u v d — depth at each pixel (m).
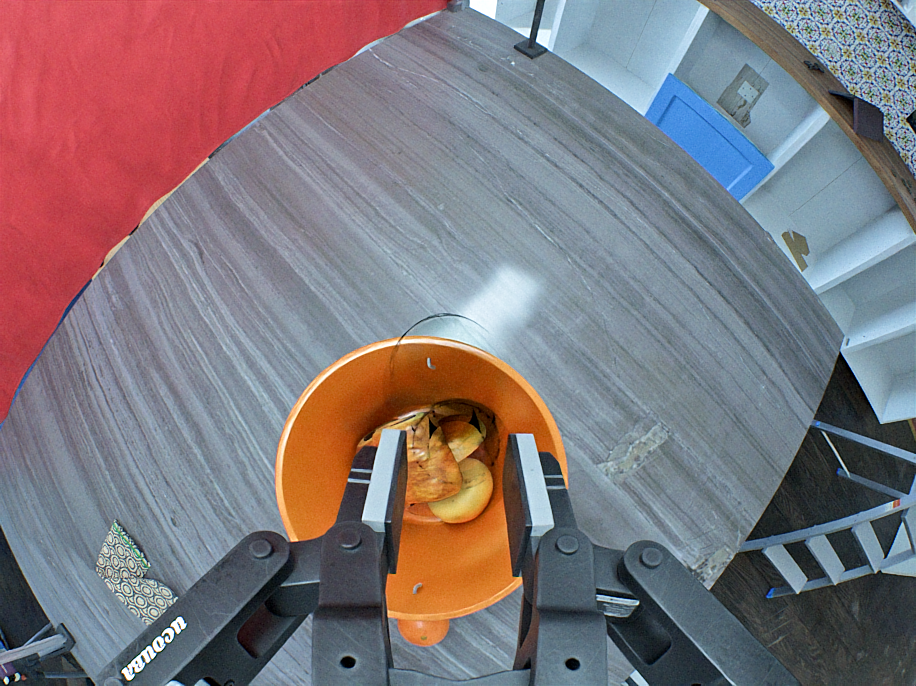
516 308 0.675
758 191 1.703
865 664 1.048
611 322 0.675
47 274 0.547
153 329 0.644
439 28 0.853
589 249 0.707
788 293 0.709
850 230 1.364
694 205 0.746
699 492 0.607
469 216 0.714
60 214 0.505
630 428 0.633
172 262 0.678
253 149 0.744
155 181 0.666
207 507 0.574
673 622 0.060
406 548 0.474
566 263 0.699
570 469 0.615
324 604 0.064
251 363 0.638
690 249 0.719
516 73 0.815
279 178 0.726
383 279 0.680
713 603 0.061
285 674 0.503
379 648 0.053
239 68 0.629
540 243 0.706
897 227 0.957
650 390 0.649
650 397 0.646
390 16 0.787
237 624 0.058
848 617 1.203
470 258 0.694
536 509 0.091
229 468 0.593
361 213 0.709
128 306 0.653
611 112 0.797
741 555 1.357
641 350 0.665
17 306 0.499
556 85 0.810
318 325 0.657
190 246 0.686
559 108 0.791
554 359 0.657
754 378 0.660
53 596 0.471
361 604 0.065
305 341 0.650
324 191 0.719
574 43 1.846
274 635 0.070
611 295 0.687
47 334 0.615
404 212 0.712
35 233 0.464
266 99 0.746
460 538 0.498
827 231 1.505
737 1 0.989
